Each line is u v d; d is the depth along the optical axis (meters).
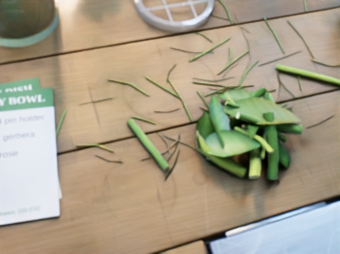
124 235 0.515
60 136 0.563
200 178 0.564
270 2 0.739
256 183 0.573
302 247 0.541
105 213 0.524
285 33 0.710
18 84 0.589
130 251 0.507
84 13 0.667
